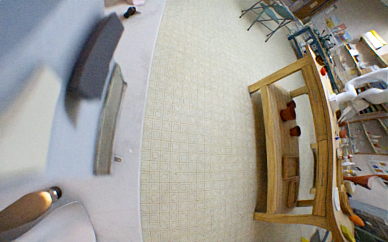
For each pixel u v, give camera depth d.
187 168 1.161
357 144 2.978
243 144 1.519
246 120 1.625
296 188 1.451
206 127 1.342
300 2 4.888
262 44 2.337
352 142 3.091
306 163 2.235
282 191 1.313
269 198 1.282
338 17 3.643
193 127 1.277
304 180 2.105
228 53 1.765
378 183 2.643
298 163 1.524
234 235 1.205
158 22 0.440
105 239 0.221
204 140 1.300
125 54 0.362
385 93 0.711
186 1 1.671
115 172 0.290
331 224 0.672
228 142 1.426
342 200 0.790
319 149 0.969
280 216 1.108
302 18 4.972
